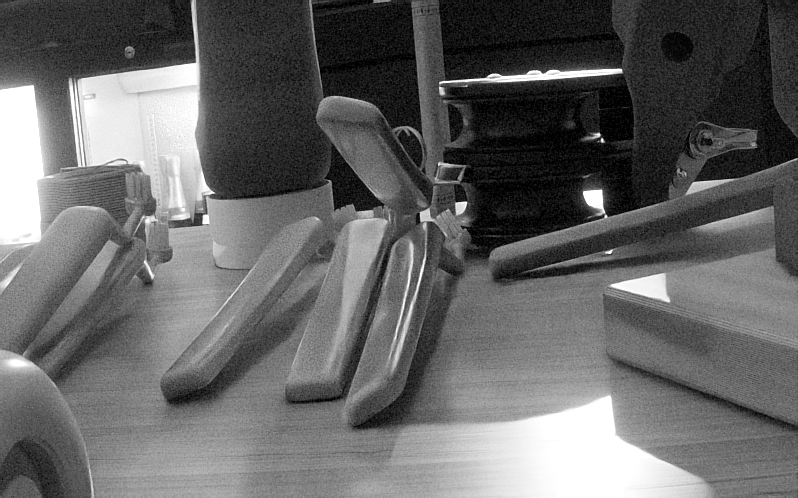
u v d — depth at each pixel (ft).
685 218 1.185
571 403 0.772
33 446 0.464
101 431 0.820
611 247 1.200
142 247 1.249
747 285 0.794
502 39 3.066
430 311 1.079
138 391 0.915
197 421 0.823
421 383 0.857
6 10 9.236
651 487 0.615
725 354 0.715
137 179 1.264
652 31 1.132
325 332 0.916
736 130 1.433
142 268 1.328
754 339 0.685
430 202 1.076
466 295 1.128
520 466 0.671
